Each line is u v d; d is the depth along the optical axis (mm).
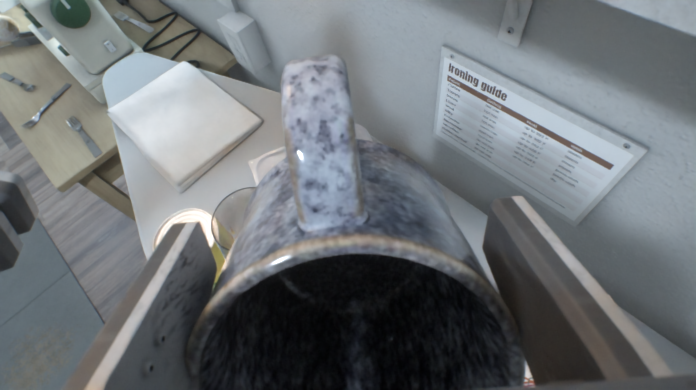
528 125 437
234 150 635
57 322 1501
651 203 397
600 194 432
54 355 1440
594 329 68
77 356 1427
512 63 400
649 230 424
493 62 417
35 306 1545
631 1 129
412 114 608
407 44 499
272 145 630
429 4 425
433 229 101
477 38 410
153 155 645
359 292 186
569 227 521
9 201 106
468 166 596
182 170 622
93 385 65
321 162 85
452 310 148
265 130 647
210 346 98
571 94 375
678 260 424
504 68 412
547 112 404
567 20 328
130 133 676
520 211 101
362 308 188
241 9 805
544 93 397
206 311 89
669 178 362
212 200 593
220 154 629
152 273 89
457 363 130
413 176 143
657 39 289
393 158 153
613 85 338
